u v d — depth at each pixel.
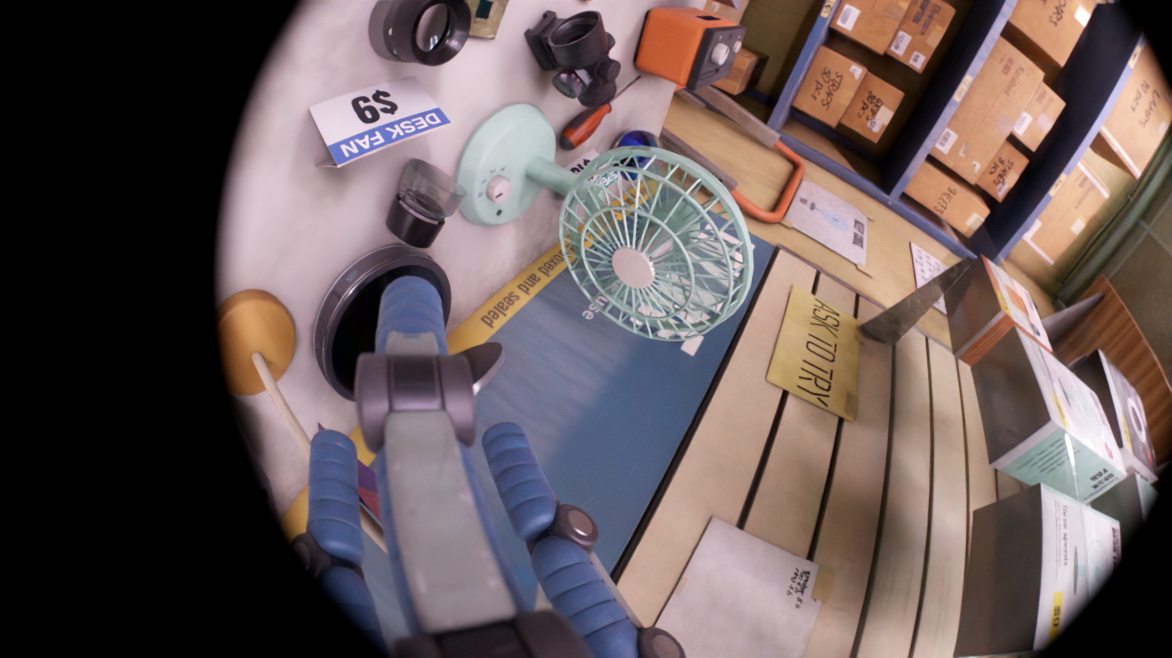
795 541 0.313
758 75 1.262
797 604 0.263
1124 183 0.924
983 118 0.866
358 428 0.232
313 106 0.110
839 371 0.498
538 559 0.072
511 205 0.317
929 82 1.142
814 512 0.342
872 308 0.638
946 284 0.487
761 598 0.261
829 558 0.307
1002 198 0.997
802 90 1.081
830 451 0.404
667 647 0.063
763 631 0.237
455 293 0.326
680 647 0.065
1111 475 0.210
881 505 0.377
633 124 0.513
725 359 0.466
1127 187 0.922
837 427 0.447
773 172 0.940
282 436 0.142
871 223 0.951
